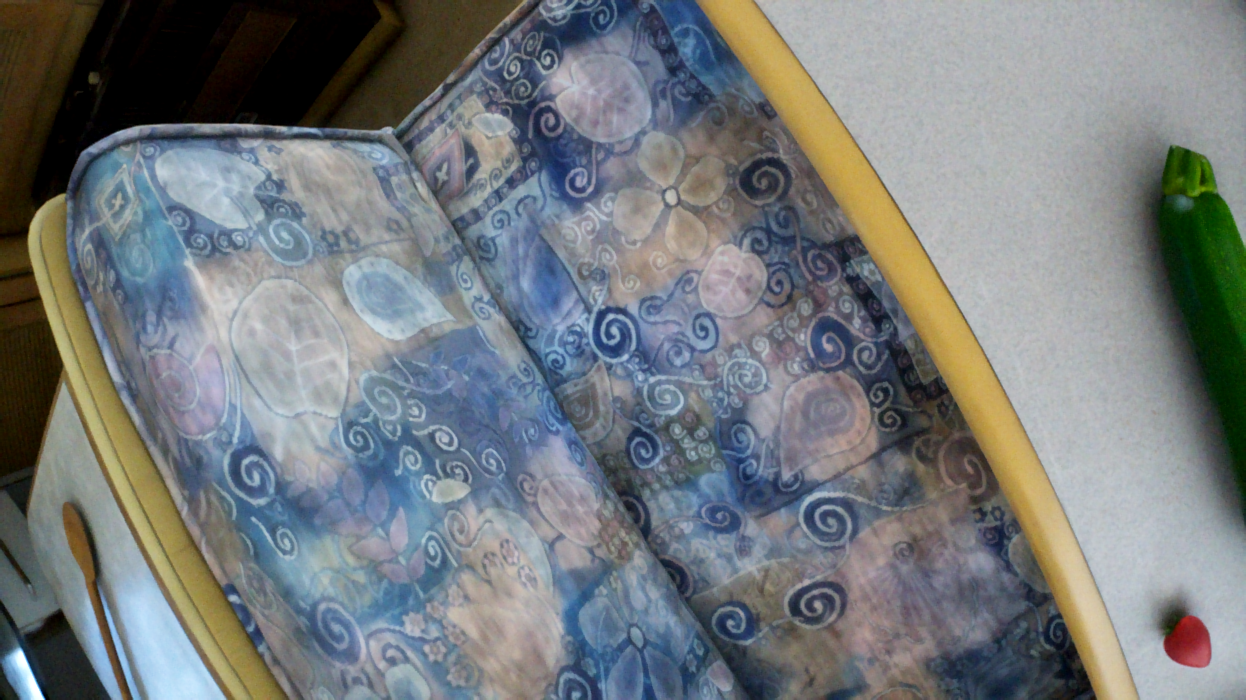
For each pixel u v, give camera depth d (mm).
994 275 255
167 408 386
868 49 255
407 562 424
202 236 417
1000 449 270
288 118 1165
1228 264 184
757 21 272
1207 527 232
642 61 563
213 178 447
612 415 643
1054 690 531
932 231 262
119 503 413
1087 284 239
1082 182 231
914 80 251
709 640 646
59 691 661
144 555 411
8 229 926
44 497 517
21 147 786
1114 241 231
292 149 544
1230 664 232
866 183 270
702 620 657
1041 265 246
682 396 609
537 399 631
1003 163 244
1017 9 226
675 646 599
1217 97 198
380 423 470
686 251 590
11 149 770
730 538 622
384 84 1210
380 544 416
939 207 258
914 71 250
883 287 529
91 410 393
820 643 612
